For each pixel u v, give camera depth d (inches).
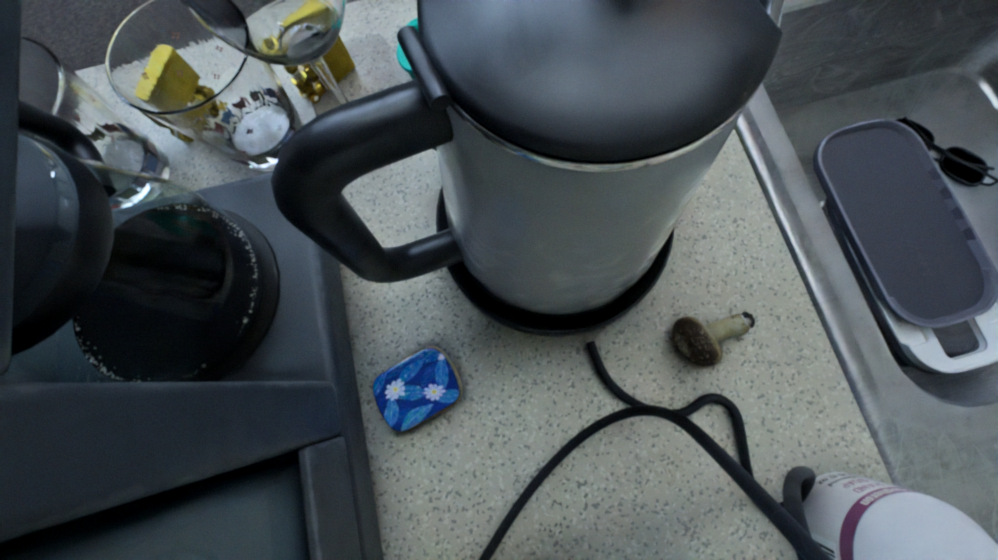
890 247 15.08
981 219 20.26
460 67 5.13
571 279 8.91
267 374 11.19
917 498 9.30
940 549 8.28
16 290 6.78
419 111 5.70
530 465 12.16
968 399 12.59
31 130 9.61
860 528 9.39
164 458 5.45
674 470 12.02
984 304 14.35
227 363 11.17
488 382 12.71
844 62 19.29
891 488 9.89
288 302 11.61
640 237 7.53
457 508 11.96
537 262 8.25
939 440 11.91
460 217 8.76
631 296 12.40
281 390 8.44
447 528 11.86
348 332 12.65
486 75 5.05
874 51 19.11
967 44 20.65
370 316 13.26
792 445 12.08
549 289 9.61
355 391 12.12
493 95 5.03
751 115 14.31
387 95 5.68
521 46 5.04
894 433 11.94
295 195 5.97
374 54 15.41
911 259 14.97
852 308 12.79
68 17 60.14
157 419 5.49
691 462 12.05
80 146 10.49
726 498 11.82
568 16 5.05
